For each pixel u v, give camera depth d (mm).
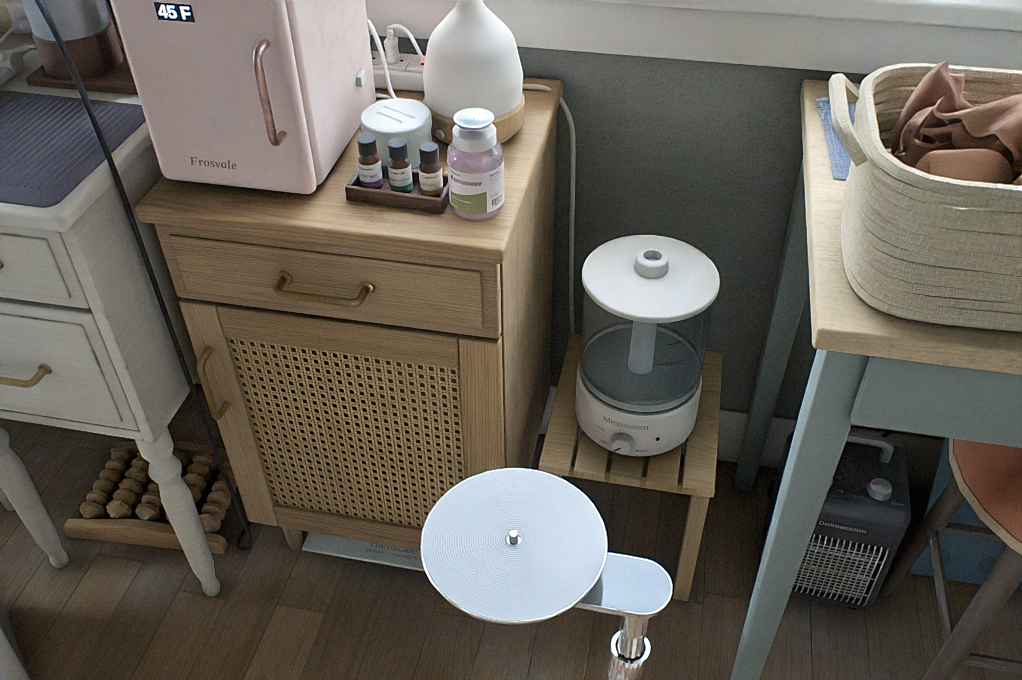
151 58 958
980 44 1131
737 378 1585
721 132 1295
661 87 1269
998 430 885
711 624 1453
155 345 1198
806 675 1388
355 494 1352
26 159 1046
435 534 808
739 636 1437
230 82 958
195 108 988
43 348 1141
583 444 1335
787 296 1349
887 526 1305
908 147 827
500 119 1105
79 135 1085
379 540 1405
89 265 1040
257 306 1128
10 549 1573
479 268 1018
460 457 1248
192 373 1302
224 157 1023
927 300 814
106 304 1081
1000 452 1059
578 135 1344
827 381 903
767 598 1155
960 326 835
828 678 1384
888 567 1373
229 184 1047
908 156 833
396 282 1053
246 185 1043
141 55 958
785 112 1257
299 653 1424
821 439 955
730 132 1292
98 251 1053
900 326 836
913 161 835
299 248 1053
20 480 1396
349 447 1283
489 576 776
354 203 1048
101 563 1550
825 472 986
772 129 1276
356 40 1100
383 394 1197
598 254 1227
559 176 1395
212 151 1021
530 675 1393
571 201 1361
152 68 966
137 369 1163
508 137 1130
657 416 1254
